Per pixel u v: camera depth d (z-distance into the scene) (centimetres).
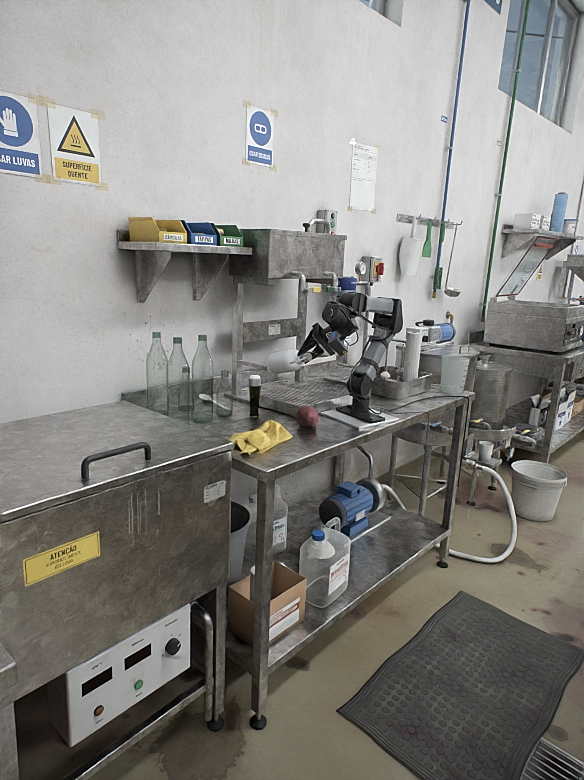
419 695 180.0
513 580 247.7
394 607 224.5
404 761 156.9
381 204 279.1
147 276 179.4
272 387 225.9
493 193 375.0
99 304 173.9
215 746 159.4
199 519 140.1
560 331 338.8
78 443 138.7
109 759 136.0
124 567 125.2
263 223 220.2
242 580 178.6
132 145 172.0
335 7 227.0
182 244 166.9
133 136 171.7
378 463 330.2
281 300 237.1
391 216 288.0
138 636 132.2
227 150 199.8
